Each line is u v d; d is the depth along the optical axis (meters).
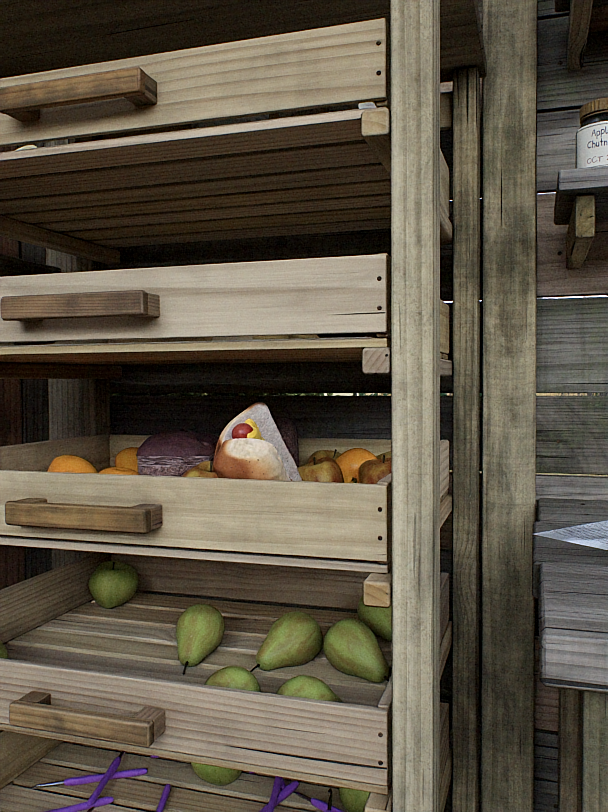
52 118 0.686
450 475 1.146
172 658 0.908
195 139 0.656
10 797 0.939
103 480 0.683
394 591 0.587
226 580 1.144
